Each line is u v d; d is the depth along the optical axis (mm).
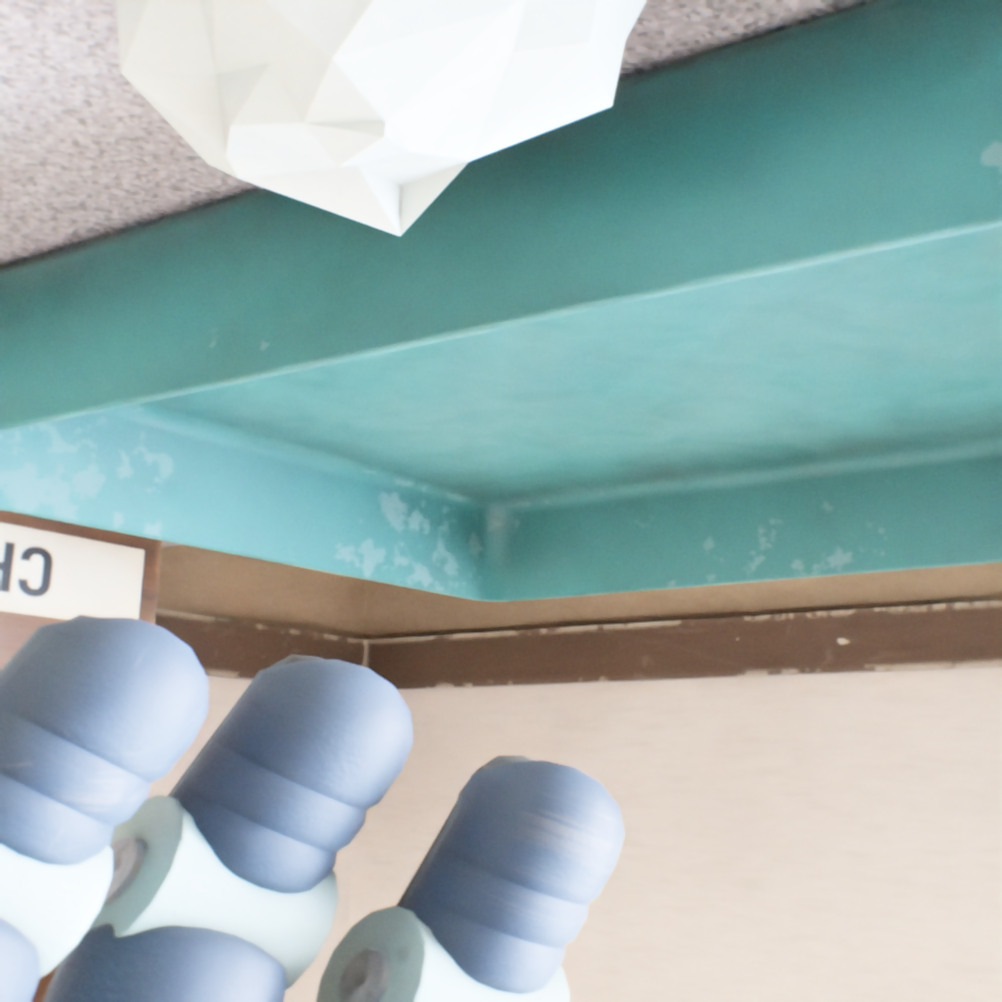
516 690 736
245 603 731
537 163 225
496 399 394
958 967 588
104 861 85
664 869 668
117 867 93
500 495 514
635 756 691
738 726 666
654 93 216
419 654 766
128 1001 85
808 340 341
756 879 643
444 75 159
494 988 95
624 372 368
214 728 701
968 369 361
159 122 242
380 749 95
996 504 425
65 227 287
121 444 399
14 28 213
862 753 632
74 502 383
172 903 89
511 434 430
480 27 157
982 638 609
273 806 92
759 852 646
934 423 411
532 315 219
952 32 190
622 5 169
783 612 668
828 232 193
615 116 219
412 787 756
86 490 387
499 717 738
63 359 282
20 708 82
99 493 390
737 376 370
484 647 745
